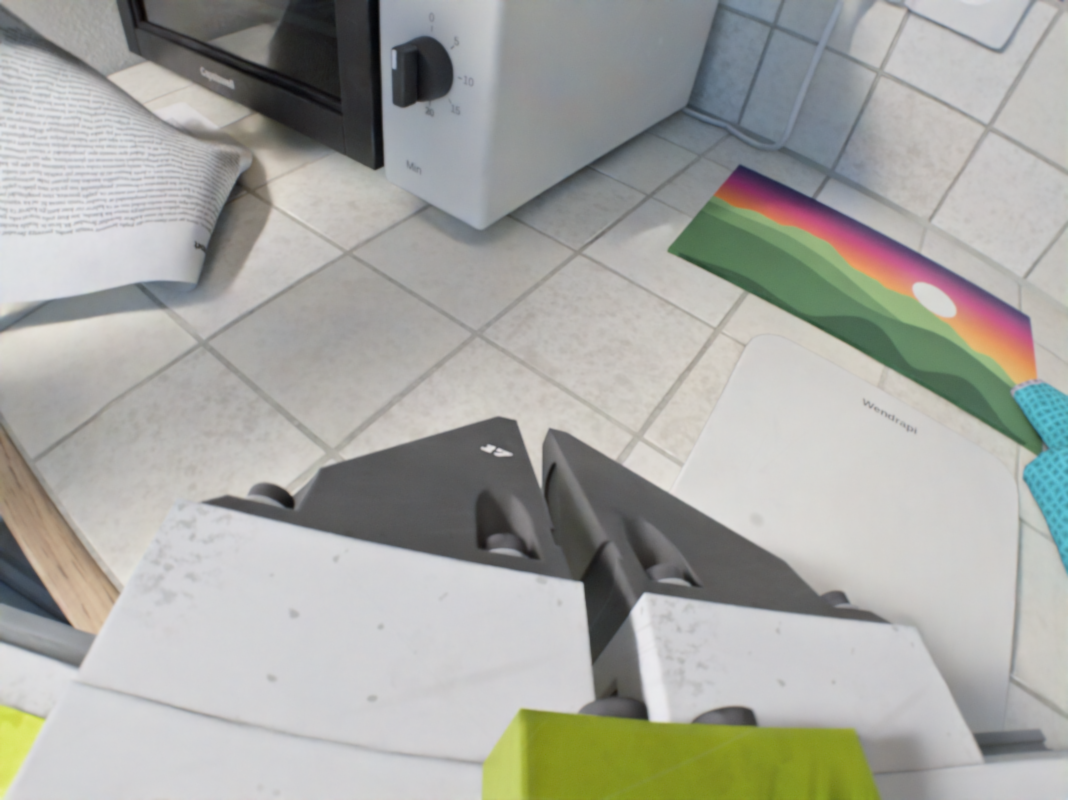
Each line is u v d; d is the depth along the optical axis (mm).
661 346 314
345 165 391
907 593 216
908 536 234
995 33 337
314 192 366
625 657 61
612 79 352
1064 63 325
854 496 244
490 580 56
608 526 80
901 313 363
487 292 323
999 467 267
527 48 264
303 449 245
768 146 478
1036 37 327
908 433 273
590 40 305
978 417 313
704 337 324
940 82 388
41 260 257
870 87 426
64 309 276
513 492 83
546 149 336
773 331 336
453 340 297
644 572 69
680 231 390
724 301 347
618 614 66
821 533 230
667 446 271
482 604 54
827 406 277
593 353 304
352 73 307
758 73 478
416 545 61
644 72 384
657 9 346
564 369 294
